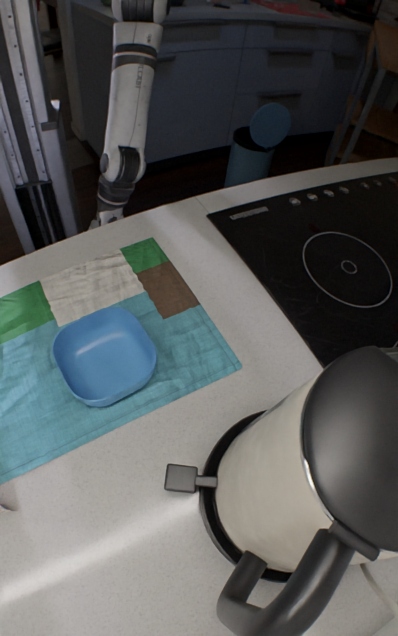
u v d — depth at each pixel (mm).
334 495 167
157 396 415
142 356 419
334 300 479
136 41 452
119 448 391
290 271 493
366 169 630
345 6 1393
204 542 360
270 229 523
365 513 163
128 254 491
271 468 219
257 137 1346
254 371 435
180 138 1710
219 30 1205
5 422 391
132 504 370
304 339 452
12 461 376
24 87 528
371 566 356
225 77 1461
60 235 1004
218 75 1437
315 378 208
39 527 353
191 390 420
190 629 325
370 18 1370
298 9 1247
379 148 1818
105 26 1075
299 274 492
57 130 631
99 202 646
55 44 1838
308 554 176
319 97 1779
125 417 403
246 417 389
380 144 1843
